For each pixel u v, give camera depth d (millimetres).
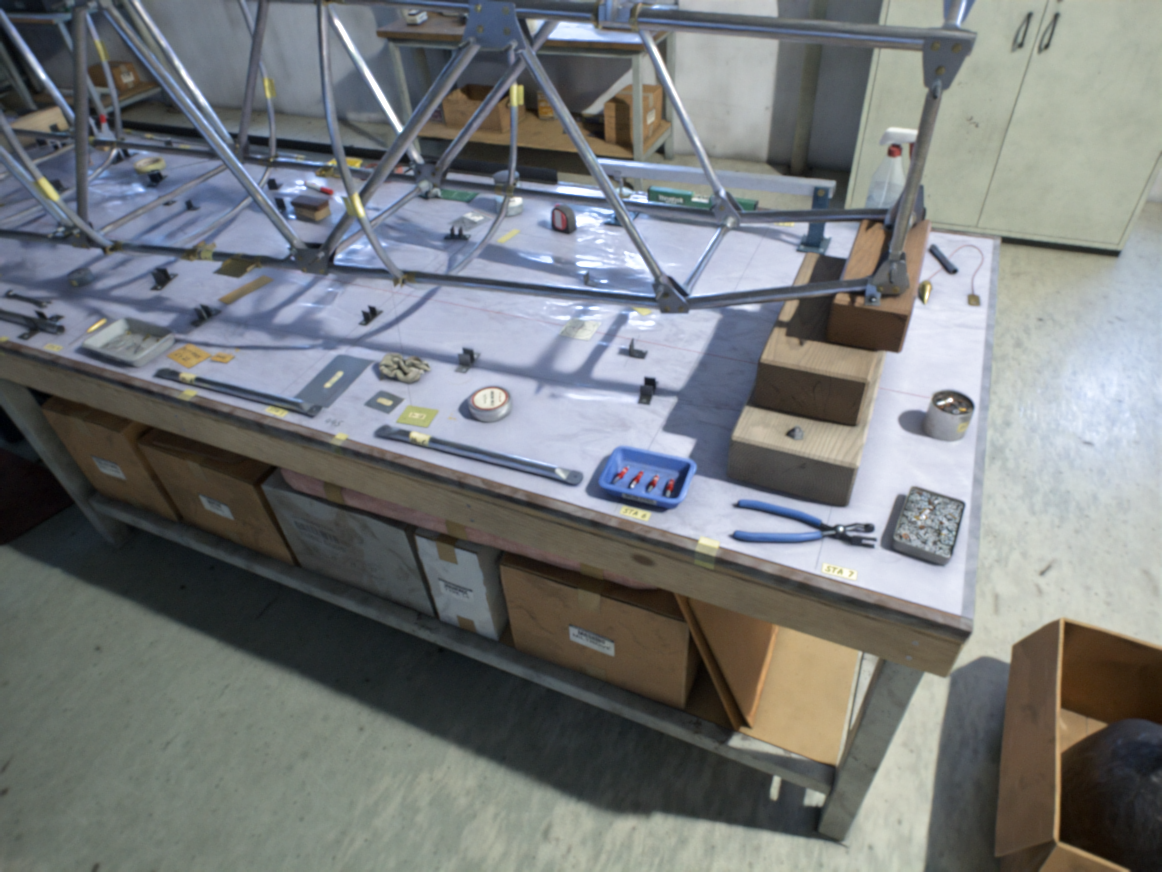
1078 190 3188
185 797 1779
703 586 1213
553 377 1520
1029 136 3137
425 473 1345
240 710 1940
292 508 1787
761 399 1245
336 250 1511
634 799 1704
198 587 2256
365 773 1792
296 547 1920
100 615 2202
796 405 1223
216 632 2128
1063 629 1633
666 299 1268
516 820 1688
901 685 1172
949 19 936
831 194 1739
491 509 1330
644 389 1438
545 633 1650
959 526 1135
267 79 2001
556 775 1757
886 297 1157
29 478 2678
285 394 1540
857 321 1168
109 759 1864
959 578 1089
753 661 1609
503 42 1073
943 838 1600
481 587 1650
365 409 1484
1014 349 2856
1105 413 2555
